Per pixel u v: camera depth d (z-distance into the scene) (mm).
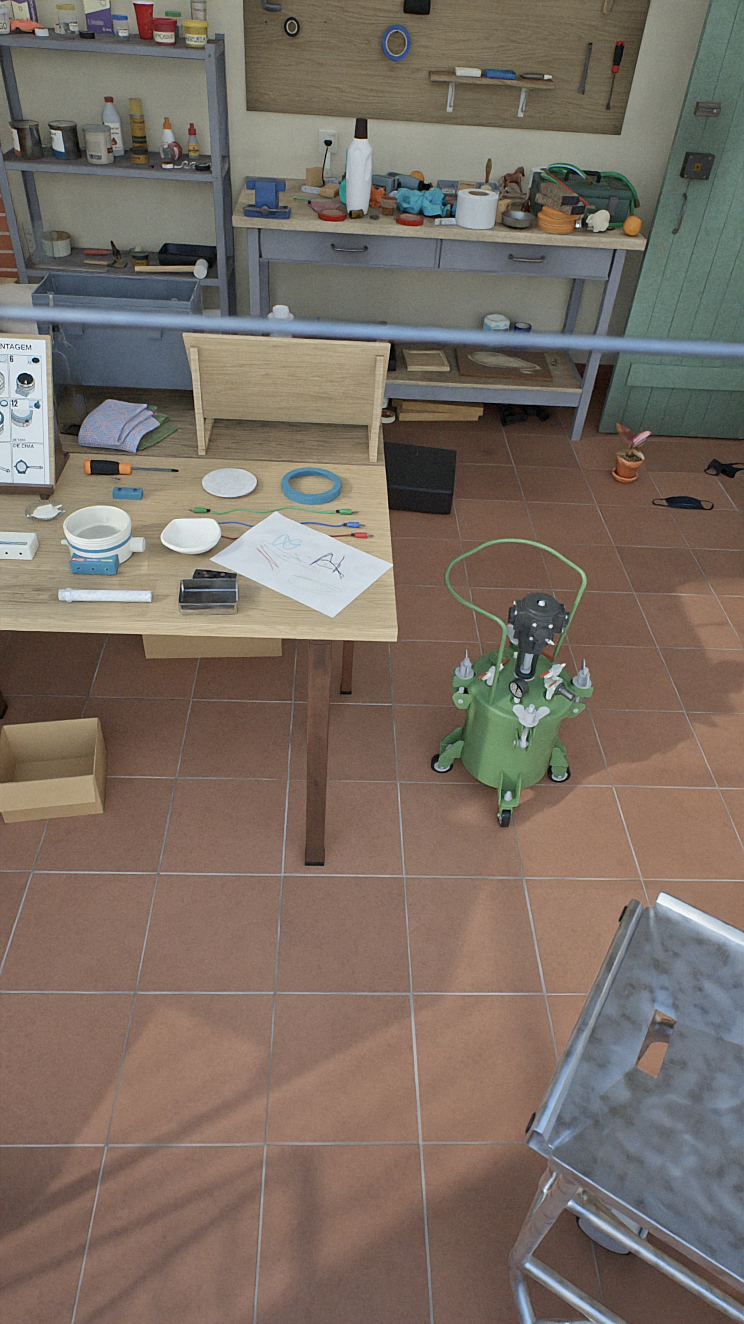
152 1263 1443
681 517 3405
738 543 3283
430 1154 1597
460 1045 1755
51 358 1715
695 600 2985
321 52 3317
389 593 1586
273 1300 1415
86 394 2133
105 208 3687
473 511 3343
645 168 3634
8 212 3380
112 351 1984
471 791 2268
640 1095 824
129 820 2130
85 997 1783
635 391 3777
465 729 2178
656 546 3232
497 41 3307
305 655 2639
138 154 3337
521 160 3602
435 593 2922
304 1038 1746
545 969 1894
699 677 2675
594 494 3501
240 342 1772
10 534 1599
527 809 2234
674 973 923
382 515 1789
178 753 2306
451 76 3275
